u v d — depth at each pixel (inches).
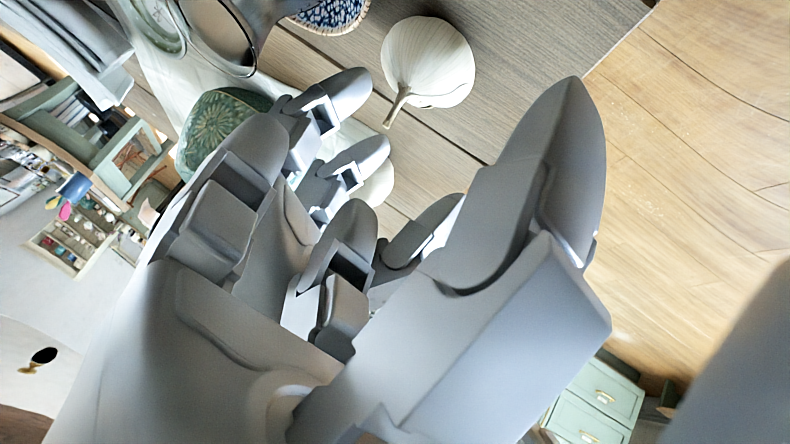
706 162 43.58
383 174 15.29
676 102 40.24
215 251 4.77
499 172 3.08
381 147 11.33
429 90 9.52
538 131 3.12
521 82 9.99
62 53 17.25
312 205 10.39
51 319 242.25
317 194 10.55
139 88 26.57
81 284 251.83
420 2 9.67
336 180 10.80
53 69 181.82
